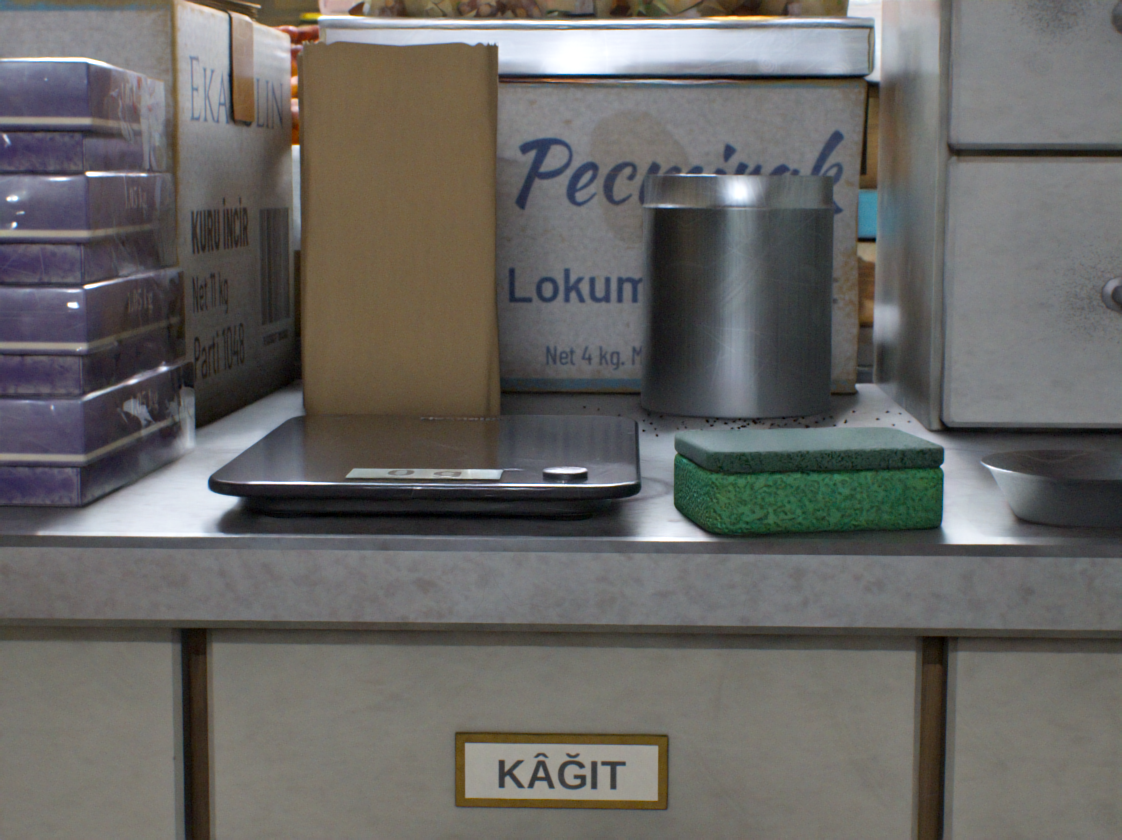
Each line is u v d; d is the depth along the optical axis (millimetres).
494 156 1012
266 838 775
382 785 770
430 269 1013
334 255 1009
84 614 739
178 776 774
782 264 1089
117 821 776
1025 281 1016
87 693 770
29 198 790
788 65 1184
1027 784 762
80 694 770
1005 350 1021
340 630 763
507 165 1201
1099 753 759
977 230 1014
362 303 1013
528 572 732
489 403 1027
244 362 1139
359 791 771
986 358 1022
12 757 774
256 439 1007
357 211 1008
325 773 771
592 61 1191
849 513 750
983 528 761
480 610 734
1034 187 1010
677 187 1095
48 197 790
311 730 769
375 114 1003
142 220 885
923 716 779
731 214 1082
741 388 1093
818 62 1183
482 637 762
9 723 772
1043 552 726
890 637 757
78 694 770
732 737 763
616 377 1216
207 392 1058
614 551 730
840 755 763
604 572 731
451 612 735
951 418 1026
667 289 1106
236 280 1120
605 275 1207
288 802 773
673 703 763
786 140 1197
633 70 1189
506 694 764
